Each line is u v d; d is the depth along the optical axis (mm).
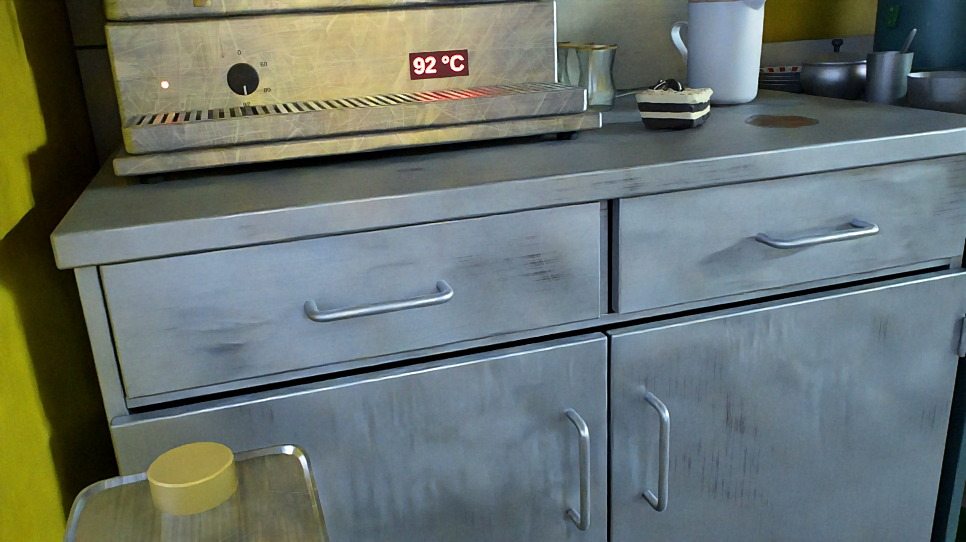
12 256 667
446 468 794
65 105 982
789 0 1412
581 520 820
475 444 796
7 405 598
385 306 683
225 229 641
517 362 783
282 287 690
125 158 742
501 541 841
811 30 1443
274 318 696
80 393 836
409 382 754
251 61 861
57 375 754
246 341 694
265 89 874
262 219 648
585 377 813
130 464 694
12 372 621
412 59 912
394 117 810
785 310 867
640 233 783
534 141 894
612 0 1297
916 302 923
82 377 856
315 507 388
